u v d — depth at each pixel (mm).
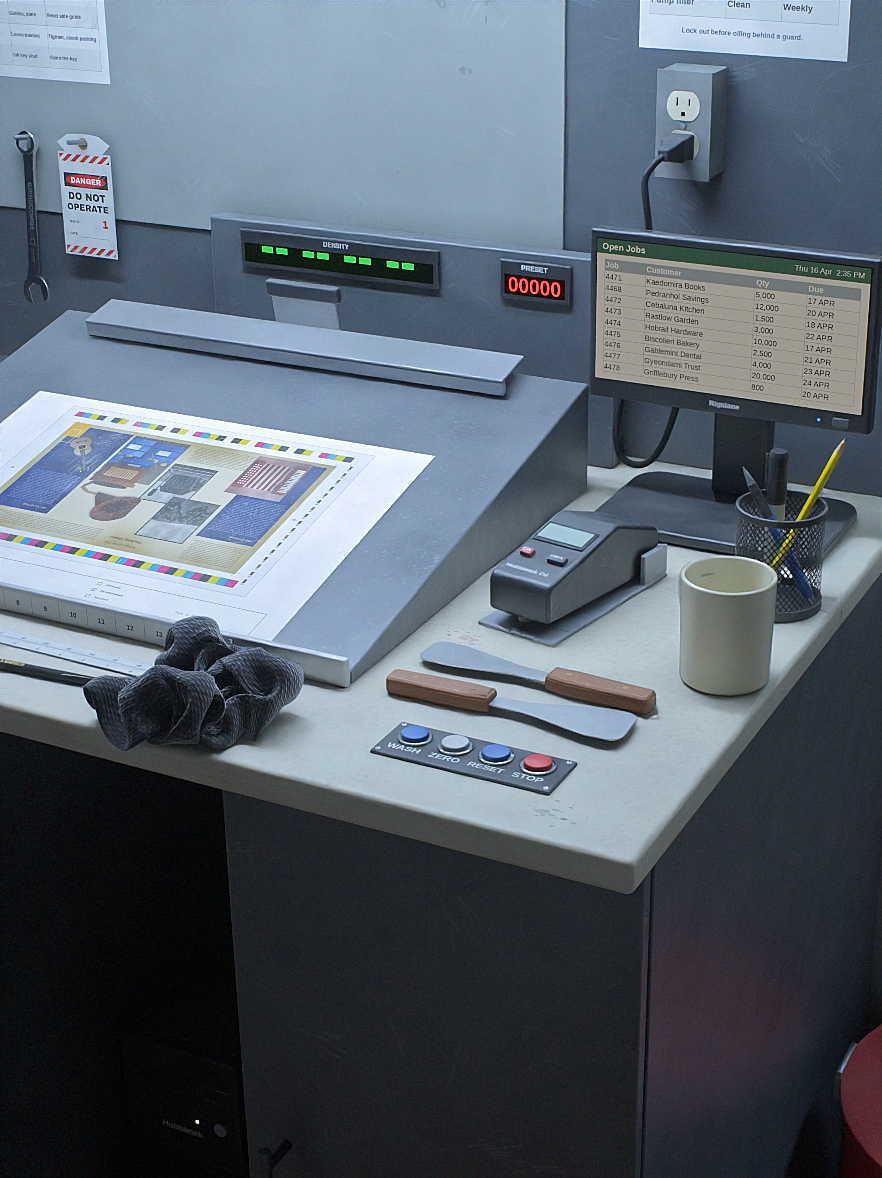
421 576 1795
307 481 1949
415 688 1661
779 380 1907
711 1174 1826
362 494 1918
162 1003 2409
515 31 2055
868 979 2304
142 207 2355
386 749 1584
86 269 2433
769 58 1947
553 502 2020
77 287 2450
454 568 1837
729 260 1885
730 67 1969
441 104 2125
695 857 1600
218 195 2300
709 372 1937
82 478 2002
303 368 2142
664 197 2052
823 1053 2160
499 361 2059
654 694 1640
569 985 1571
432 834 1507
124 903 2348
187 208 2326
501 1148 1672
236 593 1804
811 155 1964
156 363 2190
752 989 1837
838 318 1856
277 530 1883
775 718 1740
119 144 2337
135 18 2262
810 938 2007
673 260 1911
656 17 1983
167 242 2362
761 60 1952
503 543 1927
